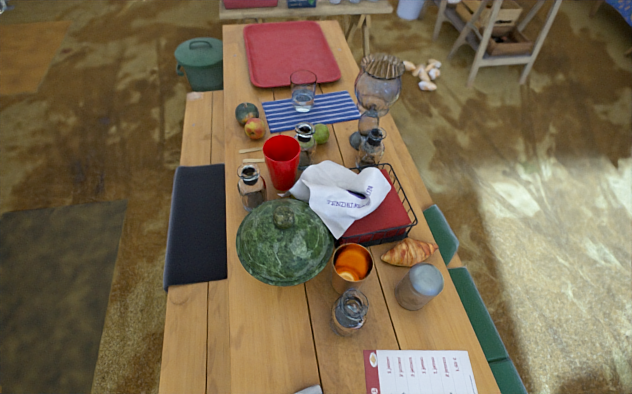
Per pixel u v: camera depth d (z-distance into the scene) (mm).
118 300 1374
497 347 876
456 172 1885
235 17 1351
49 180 1729
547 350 1329
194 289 944
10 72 2268
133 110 2083
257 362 571
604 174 1929
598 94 2413
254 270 568
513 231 1663
